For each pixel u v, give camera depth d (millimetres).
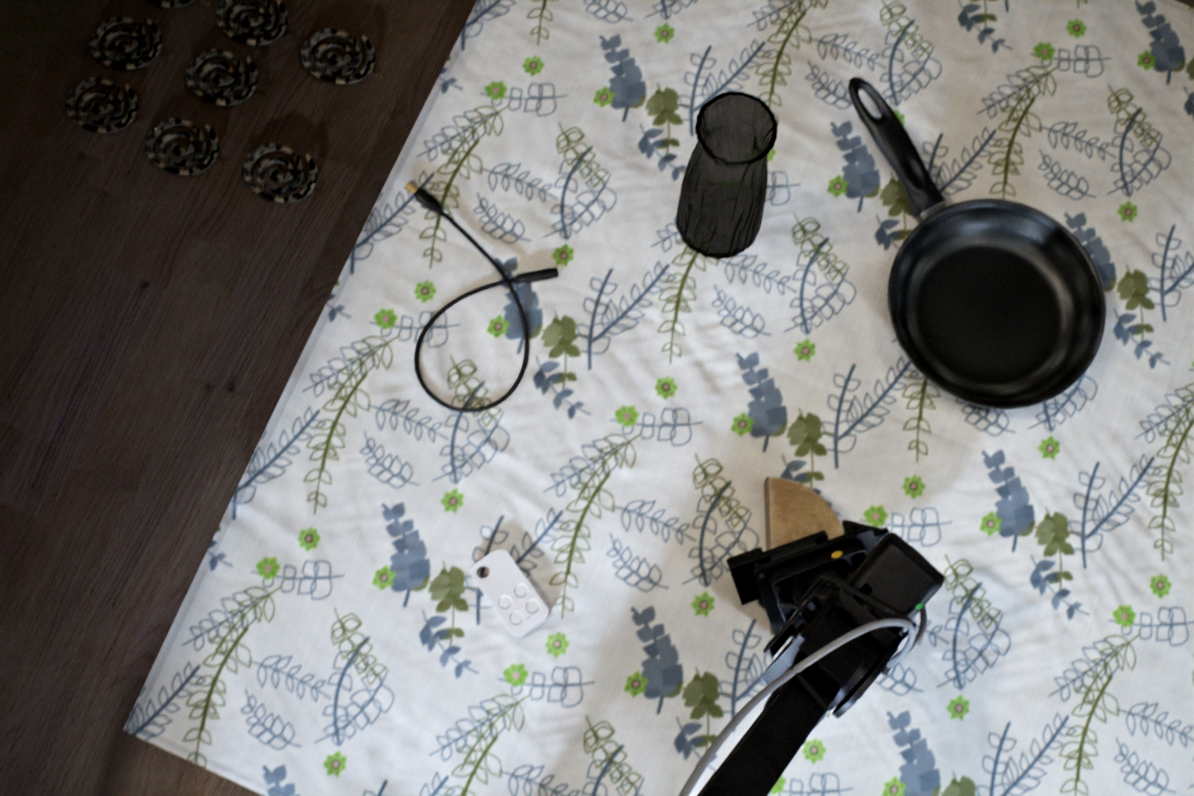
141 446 1357
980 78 1452
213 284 1399
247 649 1308
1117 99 1446
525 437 1358
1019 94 1447
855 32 1465
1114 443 1354
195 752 1284
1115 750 1281
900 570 1123
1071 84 1450
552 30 1466
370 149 1434
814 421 1361
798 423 1360
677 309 1389
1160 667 1300
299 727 1290
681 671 1302
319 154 1433
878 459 1351
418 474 1349
